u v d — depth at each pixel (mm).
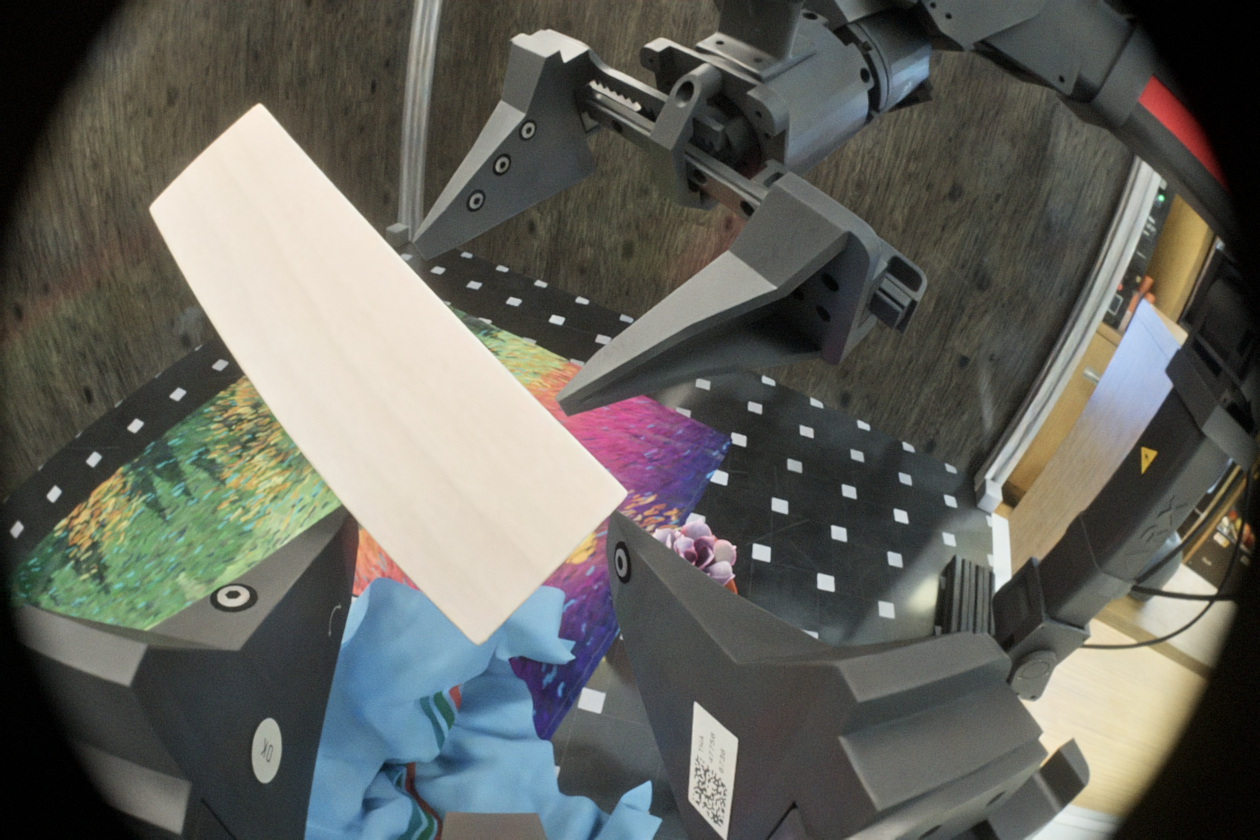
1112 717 1249
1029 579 328
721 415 675
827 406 732
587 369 146
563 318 771
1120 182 409
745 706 71
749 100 147
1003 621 338
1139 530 236
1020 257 520
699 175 177
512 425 102
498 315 749
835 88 162
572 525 100
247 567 401
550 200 760
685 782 87
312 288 101
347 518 106
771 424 680
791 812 58
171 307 525
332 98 615
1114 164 403
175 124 420
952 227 546
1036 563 331
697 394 697
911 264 145
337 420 97
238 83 470
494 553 97
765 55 153
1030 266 518
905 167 539
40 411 372
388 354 101
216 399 532
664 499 559
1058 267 500
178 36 359
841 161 570
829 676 56
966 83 455
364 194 764
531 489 100
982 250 541
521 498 100
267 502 456
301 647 80
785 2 132
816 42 159
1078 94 150
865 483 630
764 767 66
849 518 583
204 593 369
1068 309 514
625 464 585
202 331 587
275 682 69
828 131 170
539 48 171
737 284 139
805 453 651
